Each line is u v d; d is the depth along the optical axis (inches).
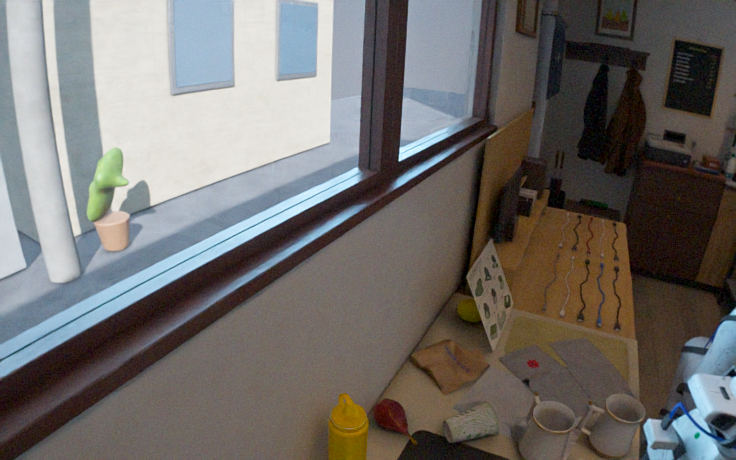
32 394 12.49
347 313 32.02
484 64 59.23
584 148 134.23
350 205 29.98
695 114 120.31
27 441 11.26
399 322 43.32
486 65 59.15
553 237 82.49
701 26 110.97
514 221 65.98
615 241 81.95
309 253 24.63
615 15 122.53
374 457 35.86
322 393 31.25
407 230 39.37
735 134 116.15
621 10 121.07
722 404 15.64
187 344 18.11
